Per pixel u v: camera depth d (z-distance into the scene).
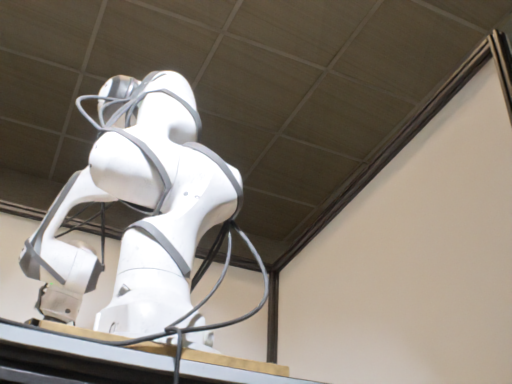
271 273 2.329
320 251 2.046
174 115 1.077
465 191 1.392
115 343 0.694
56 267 1.347
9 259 2.004
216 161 1.018
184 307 0.792
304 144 3.870
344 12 3.009
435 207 1.490
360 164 4.006
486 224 1.295
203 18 3.084
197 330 0.742
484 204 1.317
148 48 3.266
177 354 0.668
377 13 3.002
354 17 3.031
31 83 3.517
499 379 1.141
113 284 2.100
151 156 0.961
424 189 1.554
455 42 3.121
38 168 4.208
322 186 4.232
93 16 3.097
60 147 4.000
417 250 1.518
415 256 1.520
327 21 3.062
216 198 0.995
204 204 0.974
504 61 1.314
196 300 2.187
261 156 3.987
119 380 0.683
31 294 1.975
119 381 0.686
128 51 3.289
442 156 1.513
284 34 3.146
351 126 3.709
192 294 2.193
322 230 2.071
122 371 0.686
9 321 0.658
